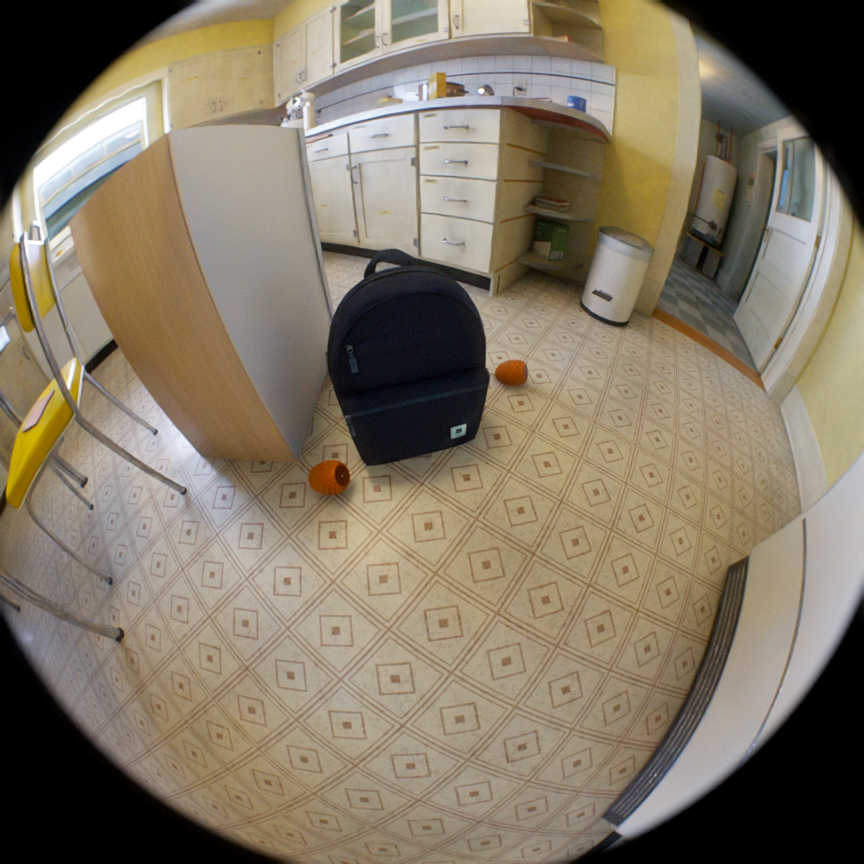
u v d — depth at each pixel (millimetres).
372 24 636
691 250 2347
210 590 477
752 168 826
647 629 407
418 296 453
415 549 583
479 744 294
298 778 198
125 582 418
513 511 636
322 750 268
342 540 593
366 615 487
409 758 274
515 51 607
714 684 188
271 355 581
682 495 617
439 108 749
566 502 642
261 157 384
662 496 624
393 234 1352
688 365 1013
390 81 1074
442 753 283
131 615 361
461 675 404
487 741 298
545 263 1296
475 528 613
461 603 505
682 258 2617
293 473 702
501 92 890
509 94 881
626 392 887
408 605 504
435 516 634
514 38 465
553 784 186
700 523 551
